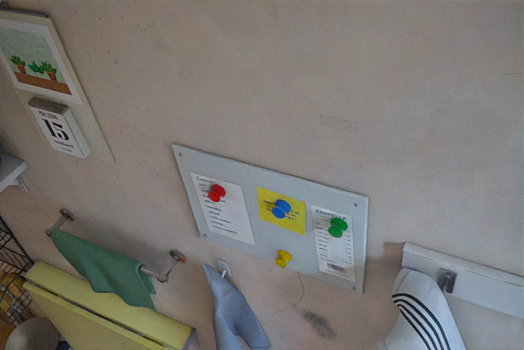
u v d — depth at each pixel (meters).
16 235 1.405
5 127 0.973
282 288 0.900
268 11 0.512
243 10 0.526
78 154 0.865
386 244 0.679
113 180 0.916
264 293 0.946
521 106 0.455
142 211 0.948
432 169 0.554
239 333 1.132
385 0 0.447
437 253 0.637
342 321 0.880
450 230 0.605
